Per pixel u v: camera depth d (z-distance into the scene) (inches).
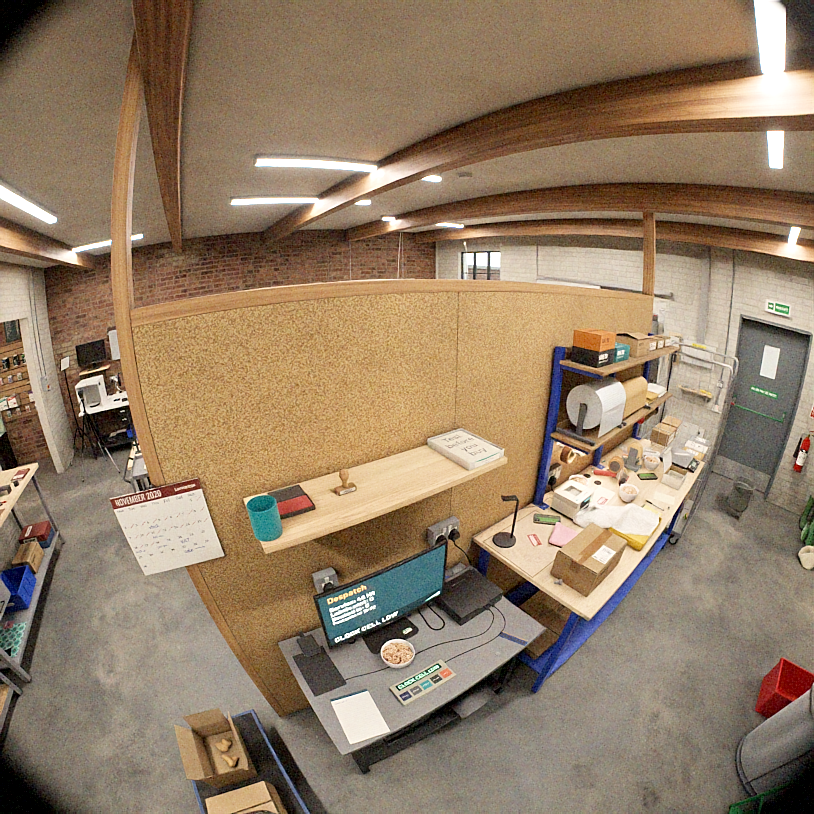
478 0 21.52
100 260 148.05
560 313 65.57
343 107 51.70
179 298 186.92
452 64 36.80
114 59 20.07
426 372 50.84
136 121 21.54
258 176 89.53
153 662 59.55
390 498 41.31
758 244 84.27
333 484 43.99
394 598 49.18
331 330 41.27
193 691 55.43
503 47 30.73
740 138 33.78
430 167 71.89
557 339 67.03
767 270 95.09
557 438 69.26
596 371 59.07
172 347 31.36
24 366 130.48
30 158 30.78
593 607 47.73
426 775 43.36
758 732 28.42
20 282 98.14
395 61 36.23
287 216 160.10
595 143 59.69
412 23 26.70
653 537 61.25
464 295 50.89
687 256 128.73
